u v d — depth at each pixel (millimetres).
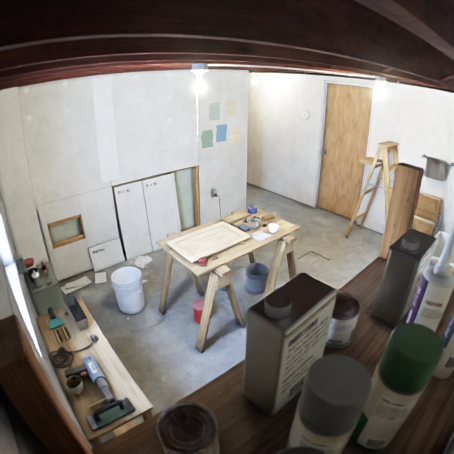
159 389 2203
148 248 3984
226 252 2575
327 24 768
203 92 3888
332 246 4193
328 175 5043
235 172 4706
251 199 5679
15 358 200
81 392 1348
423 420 392
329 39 793
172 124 3752
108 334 2693
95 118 3095
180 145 3928
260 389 420
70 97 2835
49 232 3135
